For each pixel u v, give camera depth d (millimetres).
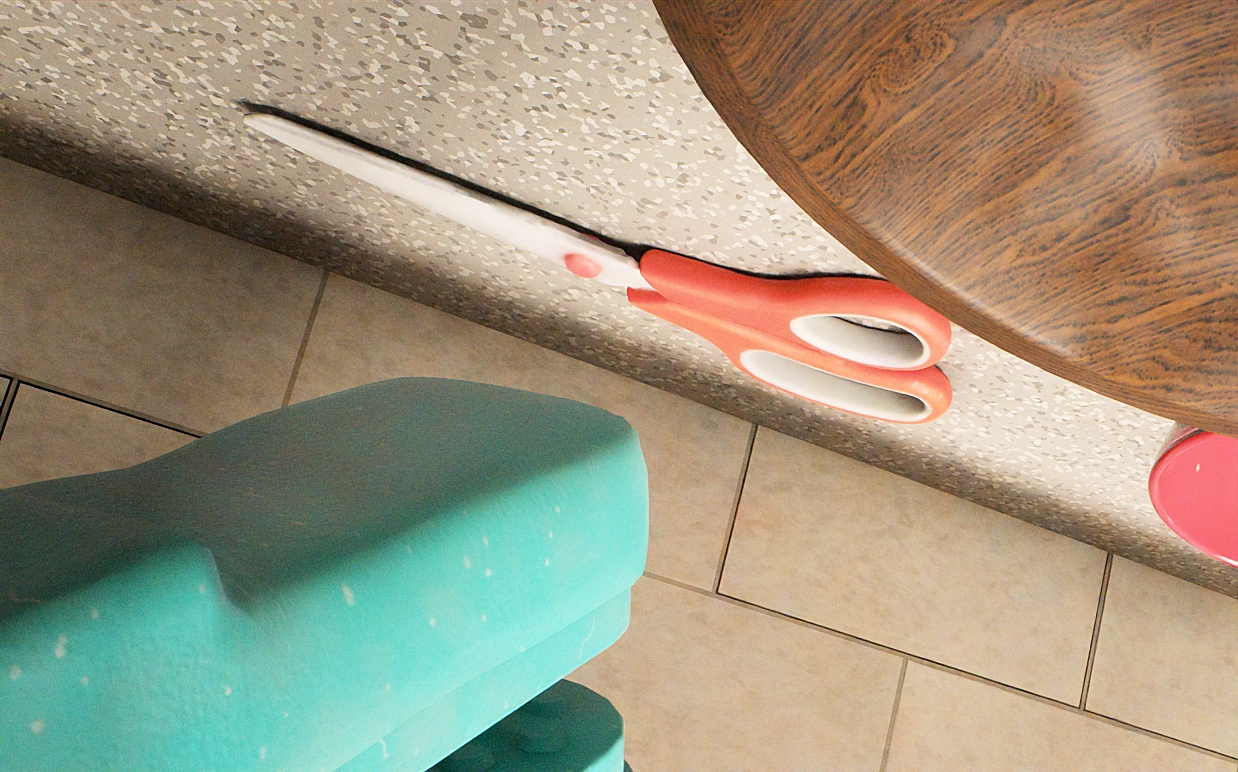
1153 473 394
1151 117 292
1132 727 616
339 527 61
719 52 238
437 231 463
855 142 269
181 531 57
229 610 52
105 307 476
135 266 481
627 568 81
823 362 477
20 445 462
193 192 467
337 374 503
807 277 448
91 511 50
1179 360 319
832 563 569
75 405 470
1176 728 624
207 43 386
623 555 80
